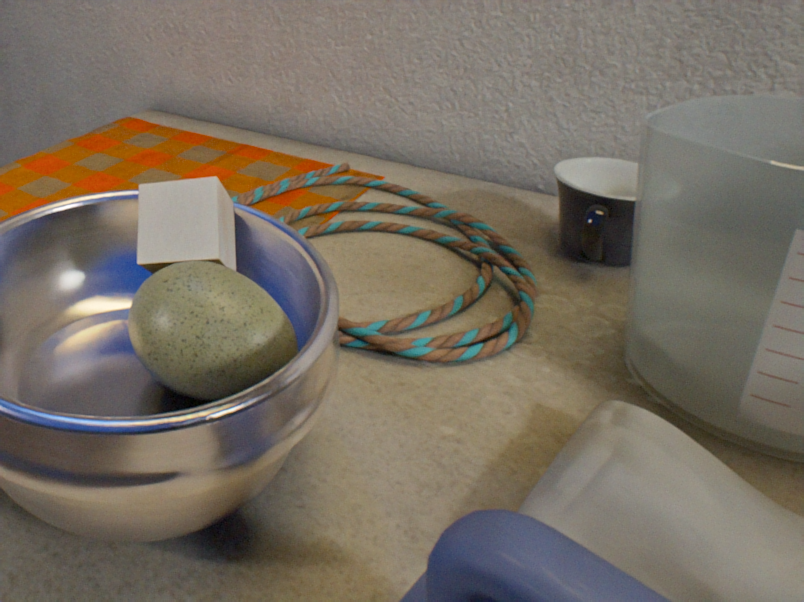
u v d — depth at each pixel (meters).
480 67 0.568
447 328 0.398
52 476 0.224
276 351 0.271
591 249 0.429
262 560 0.269
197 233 0.313
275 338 0.273
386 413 0.338
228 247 0.329
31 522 0.291
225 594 0.257
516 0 0.535
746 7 0.445
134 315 0.297
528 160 0.564
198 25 0.755
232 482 0.229
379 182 0.575
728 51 0.458
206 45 0.756
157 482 0.220
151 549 0.276
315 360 0.242
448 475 0.301
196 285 0.285
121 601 0.257
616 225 0.430
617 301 0.412
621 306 0.408
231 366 0.270
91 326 0.357
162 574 0.266
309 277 0.304
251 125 0.747
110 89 0.883
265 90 0.720
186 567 0.268
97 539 0.282
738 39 0.453
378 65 0.627
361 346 0.381
